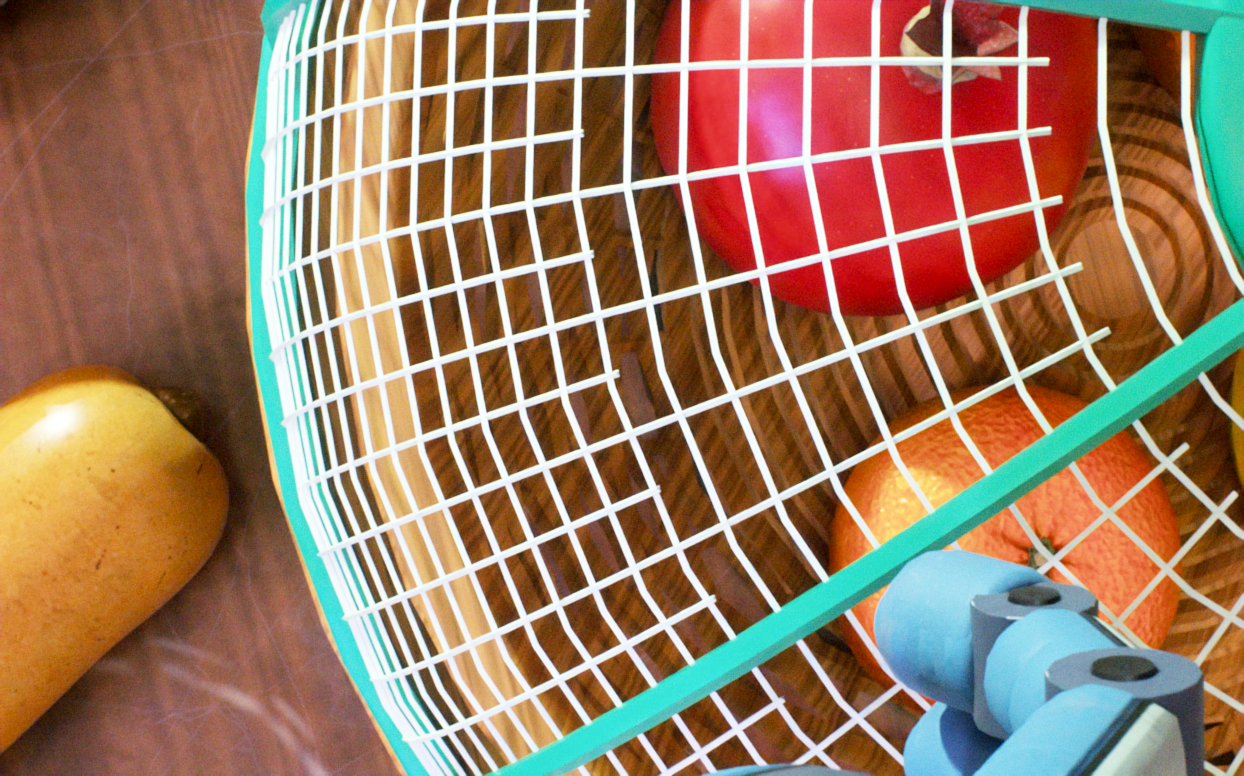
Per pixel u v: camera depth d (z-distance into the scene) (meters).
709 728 0.371
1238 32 0.212
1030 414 0.355
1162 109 0.401
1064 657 0.169
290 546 0.396
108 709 0.394
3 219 0.398
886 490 0.354
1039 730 0.152
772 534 0.394
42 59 0.399
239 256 0.399
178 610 0.395
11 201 0.398
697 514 0.393
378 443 0.321
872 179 0.329
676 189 0.364
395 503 0.321
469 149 0.244
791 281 0.352
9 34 0.399
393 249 0.323
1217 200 0.214
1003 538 0.349
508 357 0.368
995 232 0.338
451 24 0.248
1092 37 0.343
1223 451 0.397
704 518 0.393
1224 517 0.215
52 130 0.399
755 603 0.398
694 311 0.397
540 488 0.367
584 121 0.386
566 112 0.380
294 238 0.321
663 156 0.362
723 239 0.355
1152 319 0.397
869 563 0.222
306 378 0.281
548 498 0.367
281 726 0.395
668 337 0.395
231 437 0.397
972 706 0.191
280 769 0.394
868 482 0.359
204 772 0.394
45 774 0.393
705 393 0.395
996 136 0.217
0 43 0.399
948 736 0.203
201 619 0.395
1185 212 0.398
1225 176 0.212
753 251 0.349
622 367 0.400
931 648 0.192
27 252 0.397
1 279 0.397
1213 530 0.396
